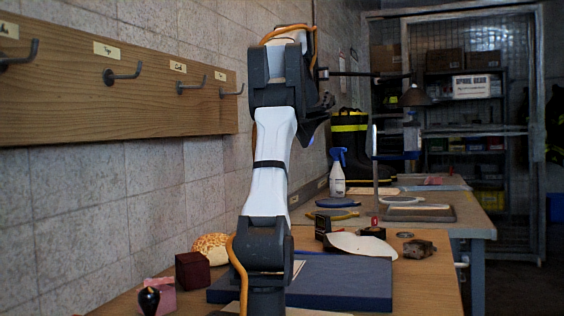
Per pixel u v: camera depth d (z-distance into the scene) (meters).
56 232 0.693
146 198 0.922
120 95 0.818
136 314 0.729
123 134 0.824
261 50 0.752
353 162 2.471
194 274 0.837
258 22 1.571
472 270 1.423
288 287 0.763
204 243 0.975
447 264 0.923
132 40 0.888
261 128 0.717
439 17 3.883
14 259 0.619
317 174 2.365
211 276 0.911
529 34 3.749
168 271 0.954
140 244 0.898
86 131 0.733
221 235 1.000
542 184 3.709
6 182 0.610
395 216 1.541
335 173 2.116
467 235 1.403
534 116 3.766
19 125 0.609
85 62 0.734
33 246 0.651
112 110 0.796
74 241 0.728
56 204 0.694
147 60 0.901
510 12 3.711
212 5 1.230
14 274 0.618
